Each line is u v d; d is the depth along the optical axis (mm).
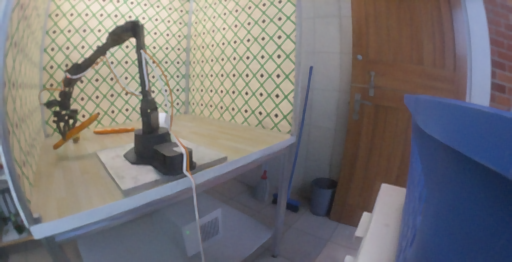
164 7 1233
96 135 876
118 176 468
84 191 391
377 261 245
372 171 1350
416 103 114
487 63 674
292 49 980
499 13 473
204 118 1406
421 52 998
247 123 1233
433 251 71
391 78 1167
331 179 1773
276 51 1037
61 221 270
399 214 359
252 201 1928
